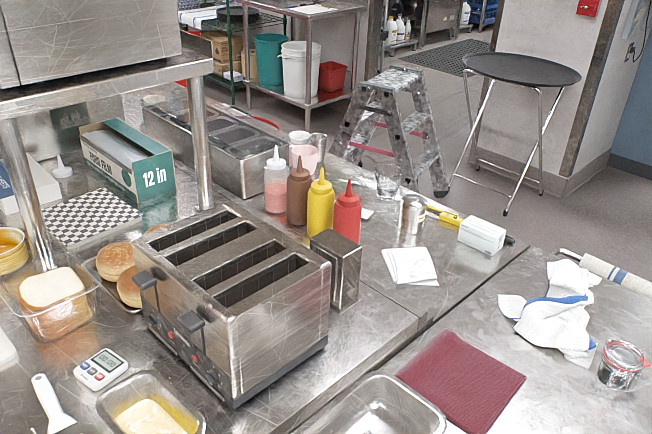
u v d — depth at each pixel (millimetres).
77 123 1760
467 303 1296
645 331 1236
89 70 1139
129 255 1225
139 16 1169
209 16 4670
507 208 3311
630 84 3665
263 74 4411
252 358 920
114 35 1147
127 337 1092
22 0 1002
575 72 3113
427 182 3666
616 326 1247
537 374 1116
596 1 2965
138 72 1193
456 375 1099
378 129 4411
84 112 1760
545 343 1172
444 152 4082
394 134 2998
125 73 1184
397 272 1369
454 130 4451
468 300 1305
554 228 3231
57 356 1043
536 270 1417
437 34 7225
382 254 1445
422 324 1200
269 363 962
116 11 1131
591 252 3033
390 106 2936
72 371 1014
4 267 1220
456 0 6596
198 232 1087
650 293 1381
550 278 1258
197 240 1021
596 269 1459
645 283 1392
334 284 1156
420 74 3187
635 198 3583
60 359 1037
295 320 967
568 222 3295
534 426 1008
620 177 3836
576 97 3272
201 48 1322
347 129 3140
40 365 1023
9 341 1054
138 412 882
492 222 3263
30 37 1036
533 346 1183
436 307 1280
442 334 1185
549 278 1270
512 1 3341
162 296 993
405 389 988
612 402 1062
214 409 954
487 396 1056
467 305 1290
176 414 861
